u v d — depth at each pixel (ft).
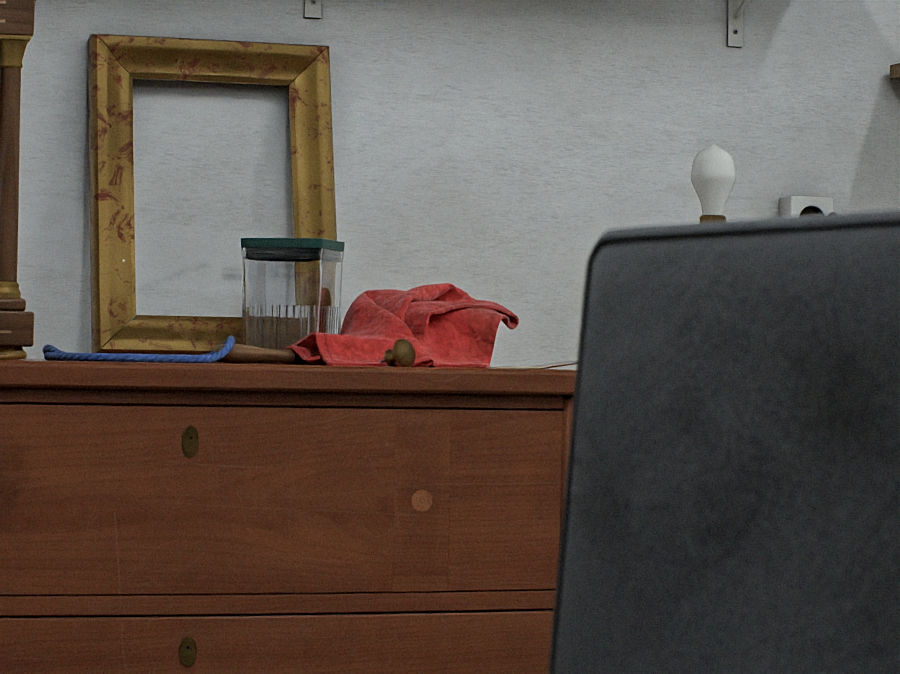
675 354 4.289
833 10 9.835
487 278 9.335
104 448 7.243
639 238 4.510
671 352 4.301
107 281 8.509
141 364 7.247
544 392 7.671
